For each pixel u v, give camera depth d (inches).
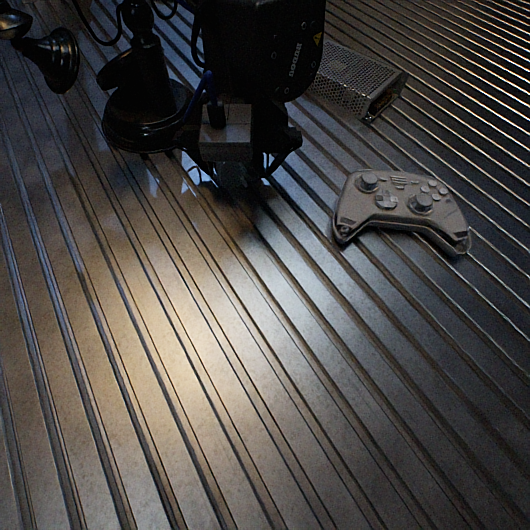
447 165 16.01
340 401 10.63
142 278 12.47
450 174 15.61
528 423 10.13
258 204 14.50
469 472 9.26
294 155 16.22
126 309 11.79
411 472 9.25
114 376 10.56
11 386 10.36
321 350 11.07
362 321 11.72
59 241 13.34
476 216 14.25
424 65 20.81
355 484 9.45
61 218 14.53
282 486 9.05
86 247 13.20
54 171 15.47
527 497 8.97
